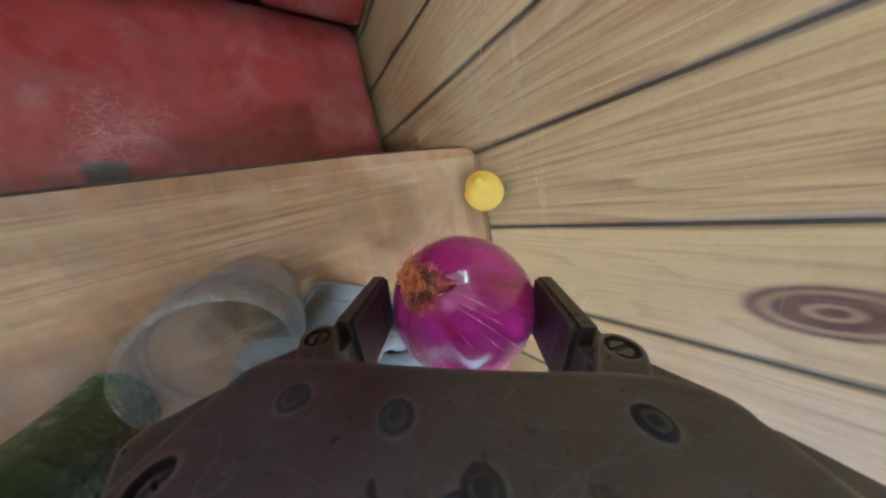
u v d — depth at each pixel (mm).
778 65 127
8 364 115
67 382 128
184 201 159
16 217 114
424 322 86
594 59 203
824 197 129
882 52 101
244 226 184
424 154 294
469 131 361
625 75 190
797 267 145
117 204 138
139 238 146
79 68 268
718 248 177
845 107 114
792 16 118
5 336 114
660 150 188
